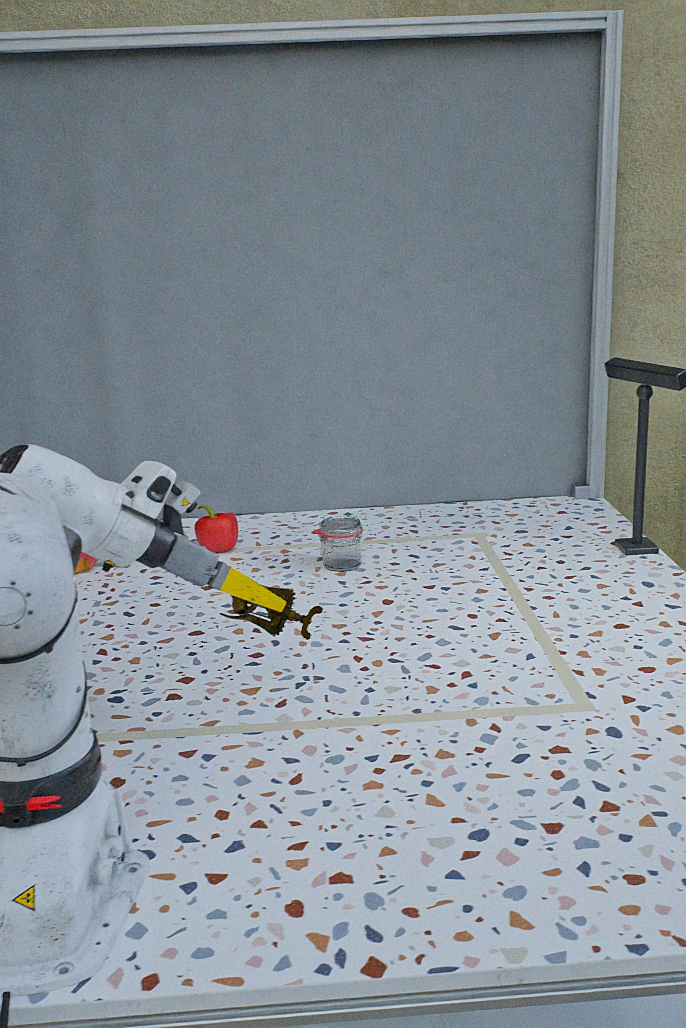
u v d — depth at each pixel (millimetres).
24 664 811
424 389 1994
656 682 1284
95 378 1949
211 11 1855
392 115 1835
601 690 1269
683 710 1213
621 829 994
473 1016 1374
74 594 831
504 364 1991
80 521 1079
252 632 1486
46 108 1798
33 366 1933
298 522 1984
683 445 2186
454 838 991
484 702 1252
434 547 1810
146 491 1124
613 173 1858
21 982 817
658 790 1055
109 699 1302
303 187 1862
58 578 769
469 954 839
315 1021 840
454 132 1853
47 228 1861
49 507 882
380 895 915
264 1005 832
